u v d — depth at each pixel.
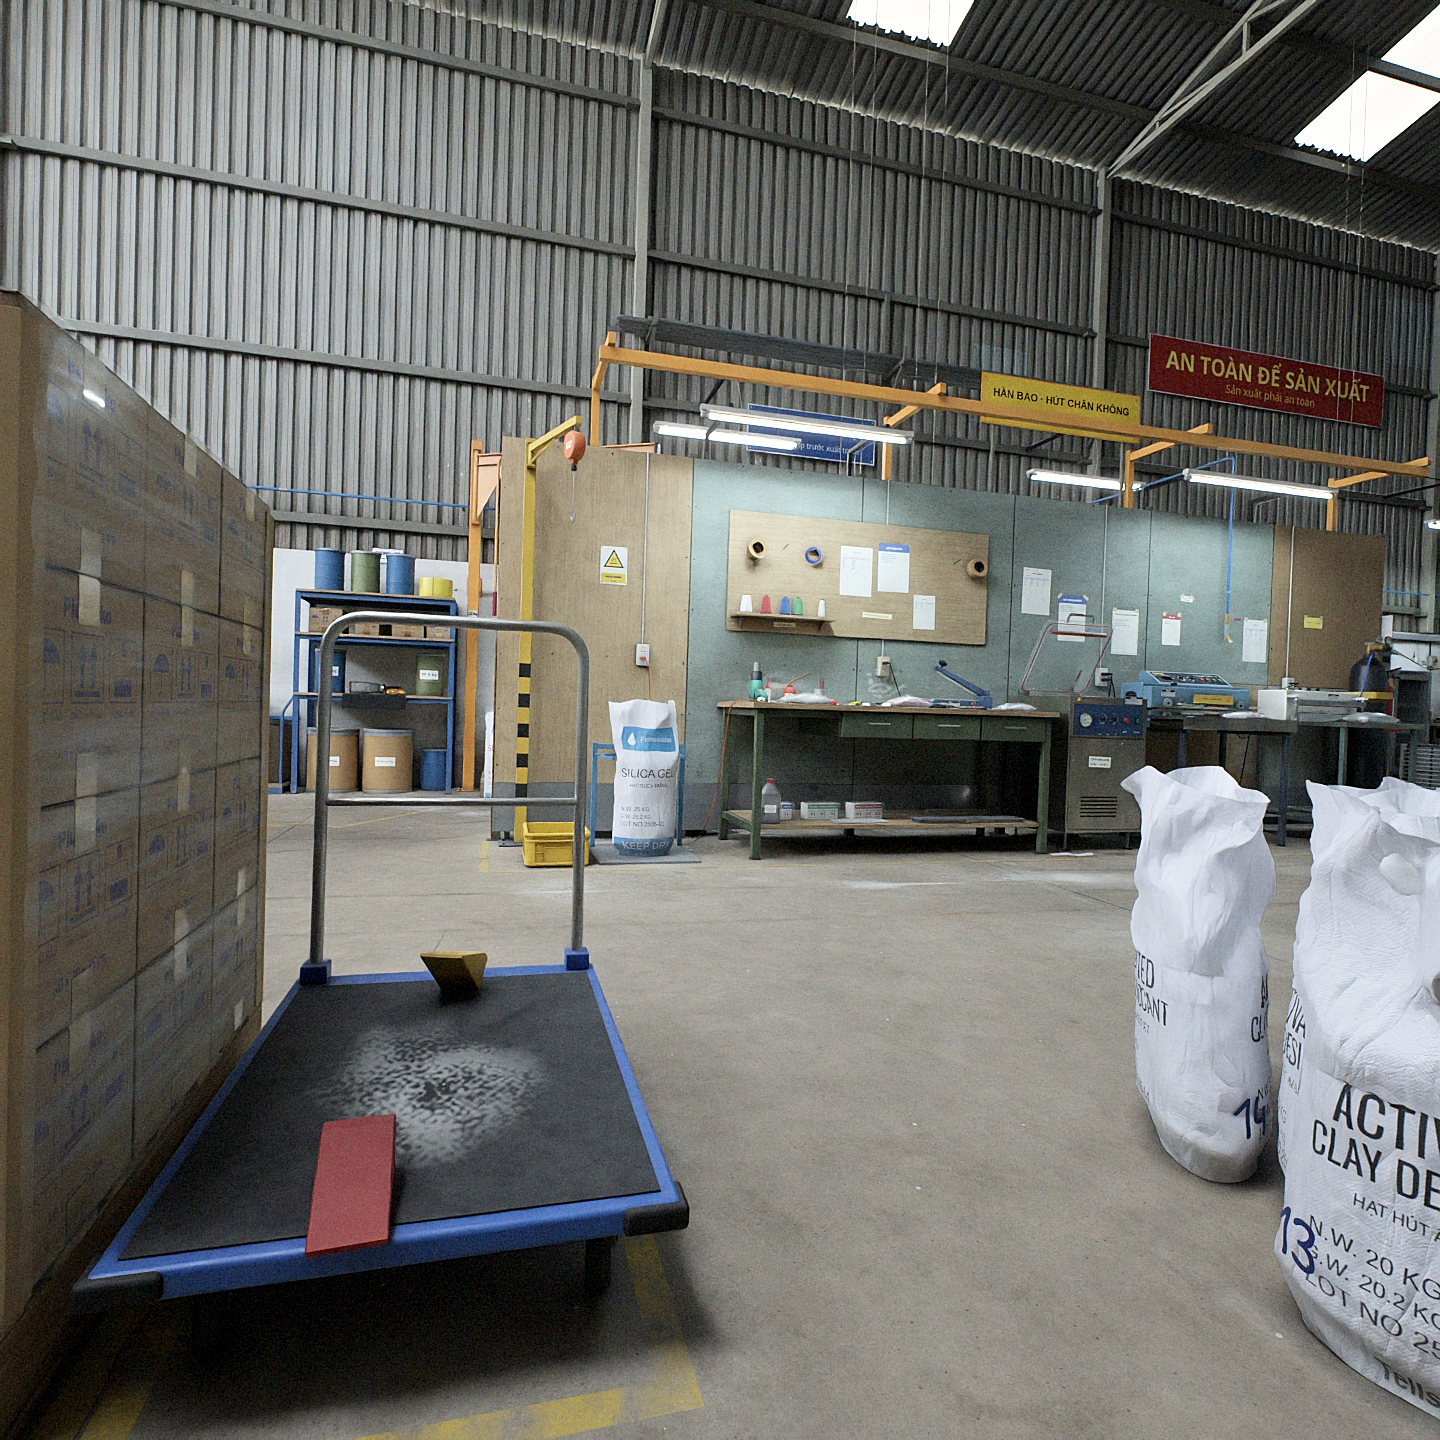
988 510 5.200
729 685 4.776
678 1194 0.963
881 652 5.027
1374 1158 0.932
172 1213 0.891
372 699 6.334
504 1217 0.907
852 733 4.247
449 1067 1.265
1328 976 1.003
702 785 4.748
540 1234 0.906
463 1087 1.201
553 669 4.507
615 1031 1.433
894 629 5.031
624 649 4.608
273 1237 0.857
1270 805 5.865
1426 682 8.982
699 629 4.720
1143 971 1.467
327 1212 0.863
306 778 6.722
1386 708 6.103
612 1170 1.000
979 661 5.210
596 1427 0.863
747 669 4.802
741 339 7.374
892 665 5.049
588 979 1.687
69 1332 0.935
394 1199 0.928
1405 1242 0.910
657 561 4.645
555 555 4.494
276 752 6.251
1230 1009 1.340
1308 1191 1.008
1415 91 7.943
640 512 4.613
